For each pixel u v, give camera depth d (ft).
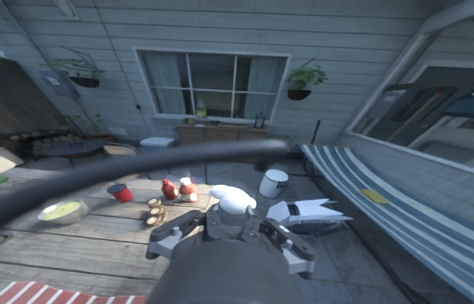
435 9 4.050
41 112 7.082
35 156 6.419
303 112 6.621
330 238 3.631
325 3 4.209
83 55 5.732
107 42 5.353
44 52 5.777
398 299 2.540
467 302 2.558
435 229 2.603
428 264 1.723
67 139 7.526
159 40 5.174
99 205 1.937
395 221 2.801
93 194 2.137
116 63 5.835
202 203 2.092
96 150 6.034
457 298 2.604
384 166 4.853
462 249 2.197
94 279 1.171
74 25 5.080
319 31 4.648
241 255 0.182
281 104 6.445
